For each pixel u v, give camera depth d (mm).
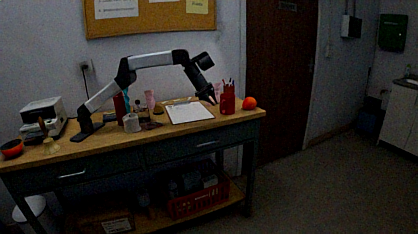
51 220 1048
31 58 884
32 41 858
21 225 883
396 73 2180
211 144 1018
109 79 1133
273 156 2046
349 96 2396
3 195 1004
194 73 784
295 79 1808
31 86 931
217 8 1262
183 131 905
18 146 662
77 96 1078
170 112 1093
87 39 998
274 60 1622
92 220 975
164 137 874
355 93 2457
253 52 1507
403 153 1891
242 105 1102
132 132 874
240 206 1520
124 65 739
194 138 962
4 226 1001
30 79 917
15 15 765
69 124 986
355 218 1253
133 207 1286
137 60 753
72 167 746
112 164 824
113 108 1202
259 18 1425
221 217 1424
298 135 2122
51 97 1006
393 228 1083
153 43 1174
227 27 1343
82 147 755
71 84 1039
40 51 897
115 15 1005
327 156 2078
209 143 964
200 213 1247
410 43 1902
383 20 2059
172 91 1338
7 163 615
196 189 1433
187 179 1367
